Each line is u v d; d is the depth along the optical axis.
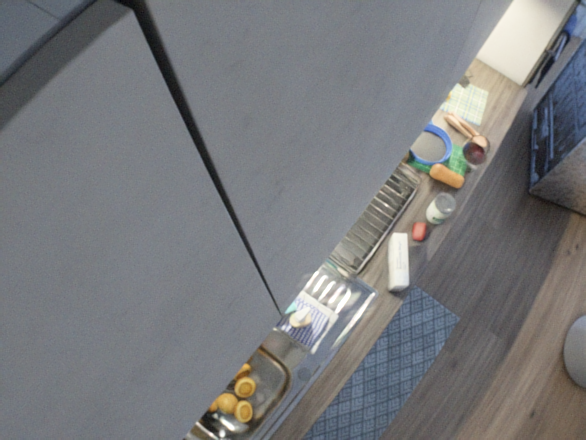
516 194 2.377
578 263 2.192
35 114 0.097
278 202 0.332
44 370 0.172
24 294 0.133
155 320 0.260
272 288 0.531
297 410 1.170
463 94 1.566
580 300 2.108
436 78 0.641
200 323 0.352
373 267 1.323
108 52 0.106
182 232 0.220
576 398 1.897
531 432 1.855
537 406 1.907
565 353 1.971
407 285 1.192
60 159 0.115
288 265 0.527
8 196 0.104
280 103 0.225
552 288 2.148
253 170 0.251
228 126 0.193
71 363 0.193
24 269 0.127
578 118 1.835
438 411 1.948
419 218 1.379
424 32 0.393
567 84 2.028
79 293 0.166
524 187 2.393
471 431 1.893
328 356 1.222
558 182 2.107
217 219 0.250
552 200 2.296
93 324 0.192
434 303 2.152
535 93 2.672
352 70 0.287
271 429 1.146
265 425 1.159
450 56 0.633
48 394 0.187
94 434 0.283
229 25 0.145
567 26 1.445
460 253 2.257
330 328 1.254
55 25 0.102
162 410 0.430
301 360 1.228
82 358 0.201
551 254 2.224
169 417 0.486
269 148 0.251
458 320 2.111
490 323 2.101
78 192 0.132
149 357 0.292
